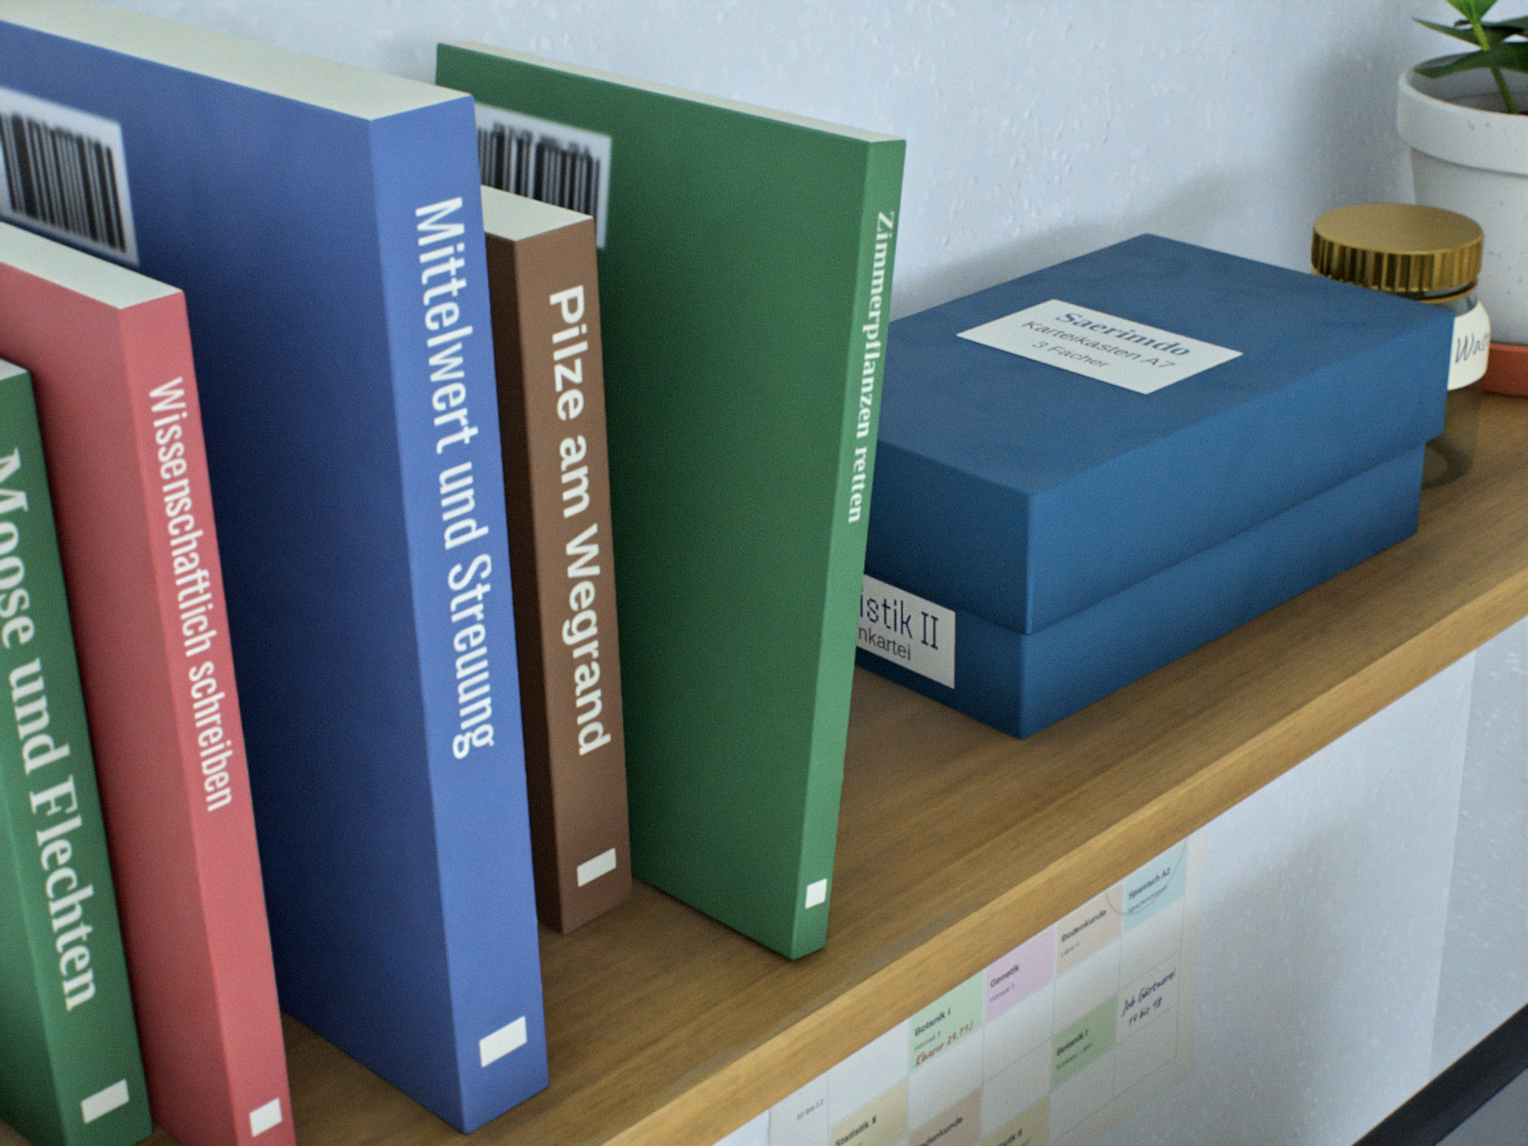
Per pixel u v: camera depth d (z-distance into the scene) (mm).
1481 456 917
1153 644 761
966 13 874
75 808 526
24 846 519
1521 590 826
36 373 492
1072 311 829
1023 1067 1109
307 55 513
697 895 644
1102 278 862
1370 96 1086
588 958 630
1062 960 1107
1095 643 739
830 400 578
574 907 638
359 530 513
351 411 500
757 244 586
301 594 539
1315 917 1280
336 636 534
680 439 617
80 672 522
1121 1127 1194
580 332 581
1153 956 1166
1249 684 757
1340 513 815
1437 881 1377
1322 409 781
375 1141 564
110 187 541
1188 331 809
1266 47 1016
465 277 491
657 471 625
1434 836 1357
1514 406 962
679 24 776
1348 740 1249
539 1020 571
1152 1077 1198
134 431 470
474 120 481
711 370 605
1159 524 736
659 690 640
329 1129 569
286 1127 550
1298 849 1244
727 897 635
